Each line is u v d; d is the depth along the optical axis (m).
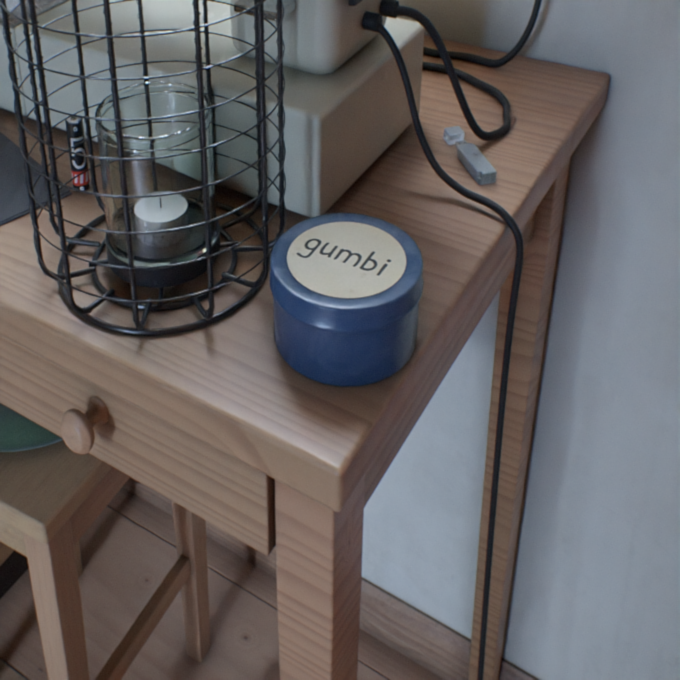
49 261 0.666
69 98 0.791
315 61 0.686
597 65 0.893
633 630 1.113
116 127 0.521
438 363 0.740
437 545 1.247
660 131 0.882
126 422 0.647
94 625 1.401
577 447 1.063
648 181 0.906
